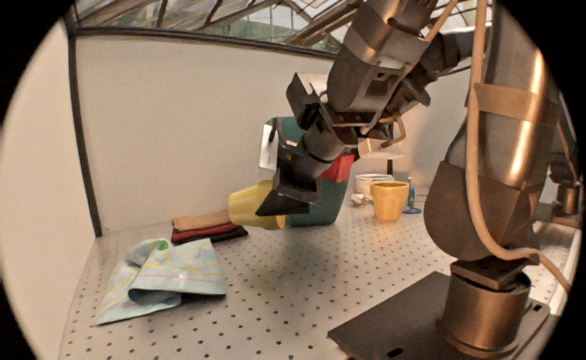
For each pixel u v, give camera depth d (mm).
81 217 544
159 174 744
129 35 629
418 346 191
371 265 446
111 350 266
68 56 549
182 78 728
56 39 419
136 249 451
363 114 323
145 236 660
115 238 653
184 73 728
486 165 153
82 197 590
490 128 149
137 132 693
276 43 841
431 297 268
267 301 359
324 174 540
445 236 191
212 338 290
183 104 744
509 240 167
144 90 681
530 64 120
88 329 300
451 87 961
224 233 612
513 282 175
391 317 243
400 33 211
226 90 804
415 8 199
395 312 250
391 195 651
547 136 137
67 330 294
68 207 450
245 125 858
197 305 356
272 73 875
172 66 707
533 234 180
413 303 262
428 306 254
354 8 3627
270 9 5310
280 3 4983
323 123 330
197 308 349
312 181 406
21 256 223
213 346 277
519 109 131
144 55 663
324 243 555
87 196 637
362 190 895
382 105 292
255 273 441
